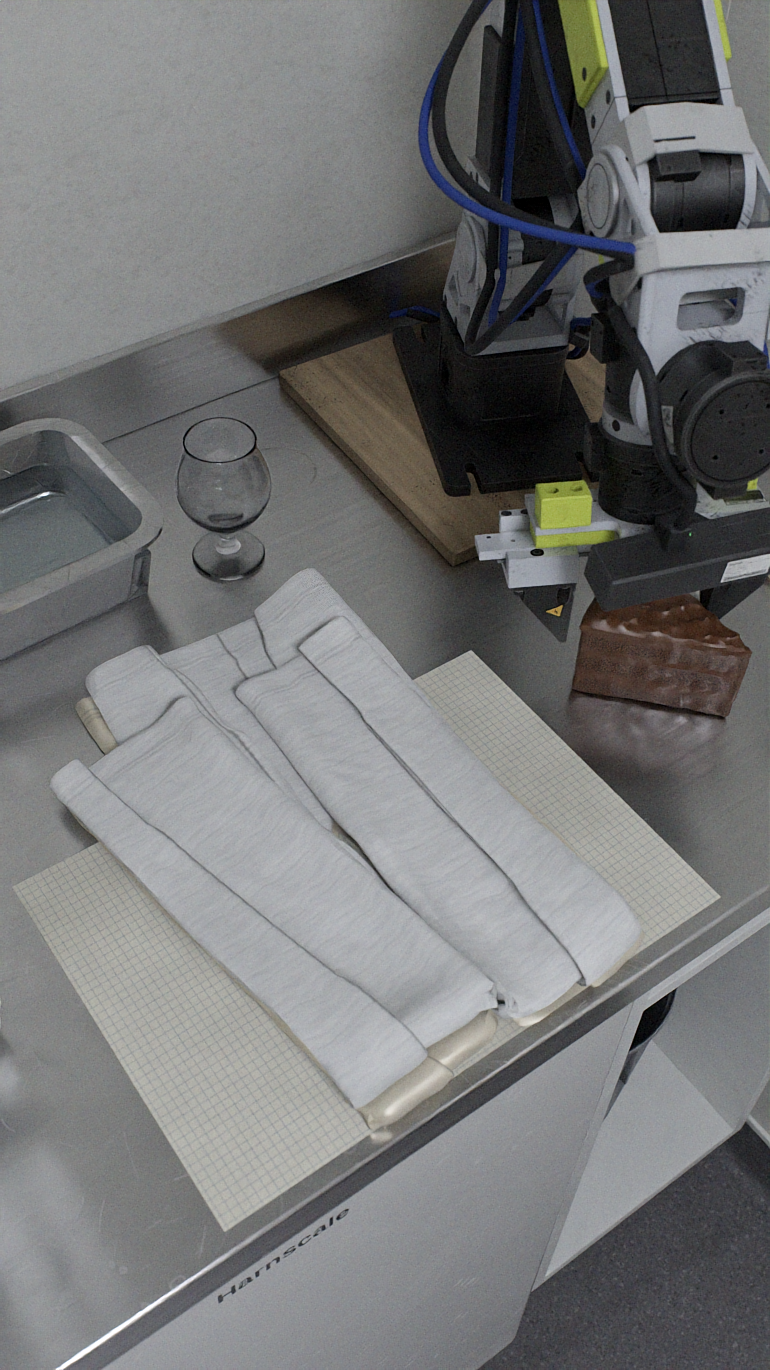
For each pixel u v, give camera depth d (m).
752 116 0.930
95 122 0.879
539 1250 1.180
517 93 0.799
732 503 0.785
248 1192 0.652
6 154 0.857
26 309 0.938
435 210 1.107
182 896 0.739
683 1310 1.476
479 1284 1.121
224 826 0.773
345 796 0.784
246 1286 0.751
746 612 0.931
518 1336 1.453
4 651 0.873
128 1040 0.703
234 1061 0.697
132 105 0.887
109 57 0.856
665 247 0.627
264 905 0.738
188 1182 0.655
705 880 0.781
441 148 0.694
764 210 0.956
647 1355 1.444
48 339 0.964
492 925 0.737
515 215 0.663
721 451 0.660
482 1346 1.317
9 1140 0.666
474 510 0.972
